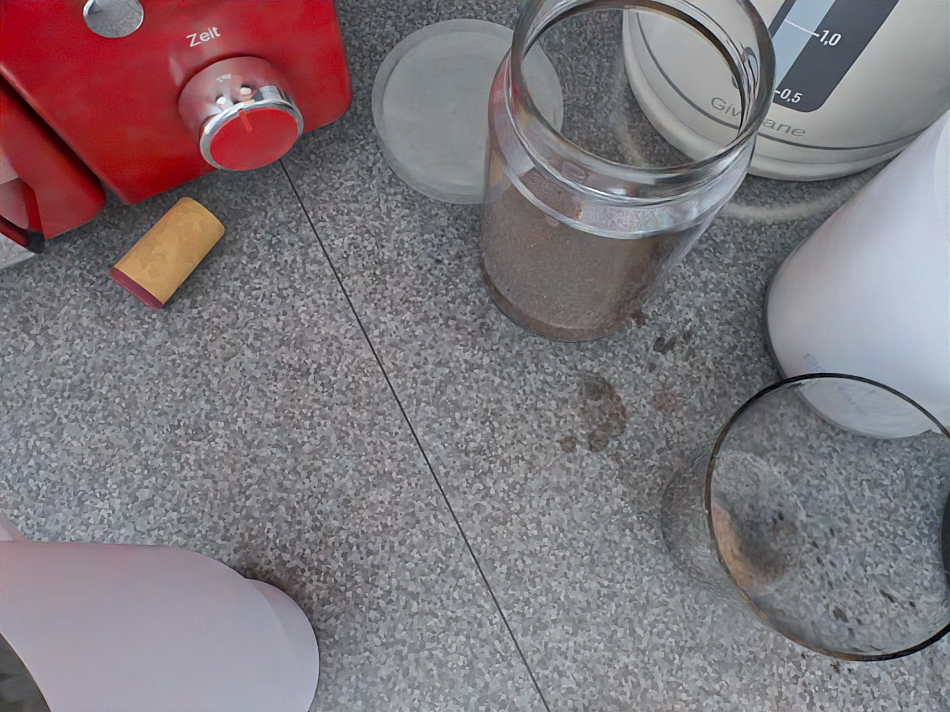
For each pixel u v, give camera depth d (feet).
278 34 0.836
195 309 1.008
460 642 0.905
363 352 0.999
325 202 1.057
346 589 0.917
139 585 0.433
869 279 0.757
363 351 0.999
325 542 0.932
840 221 0.838
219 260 1.028
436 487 0.954
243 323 1.005
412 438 0.970
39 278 1.014
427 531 0.939
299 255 1.034
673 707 0.893
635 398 0.993
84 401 0.971
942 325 0.690
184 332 0.999
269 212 1.050
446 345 1.005
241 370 0.988
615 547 0.940
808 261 0.895
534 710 0.887
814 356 0.897
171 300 1.011
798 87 0.890
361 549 0.931
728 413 0.991
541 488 0.957
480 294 1.026
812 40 0.828
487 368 0.998
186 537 0.929
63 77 0.754
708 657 0.909
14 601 0.308
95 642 0.333
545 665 0.901
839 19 0.793
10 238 0.735
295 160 1.073
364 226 1.048
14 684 0.264
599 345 1.011
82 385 0.976
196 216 0.967
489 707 0.887
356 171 1.071
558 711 0.888
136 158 0.910
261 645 0.546
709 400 0.995
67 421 0.963
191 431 0.964
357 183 1.066
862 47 0.815
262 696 0.506
